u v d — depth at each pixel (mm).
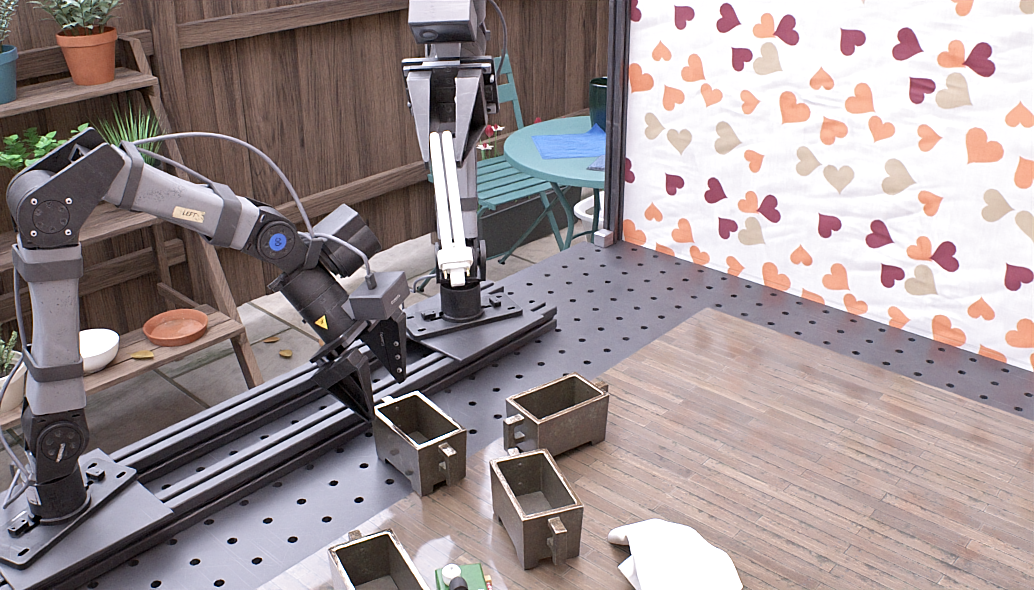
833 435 1330
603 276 1814
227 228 1085
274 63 3094
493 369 1509
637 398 1426
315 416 1319
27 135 2358
